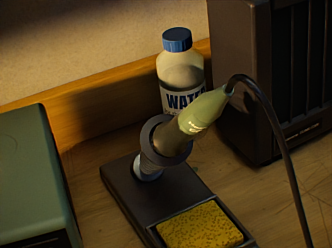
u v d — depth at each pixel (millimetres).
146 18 588
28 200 411
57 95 573
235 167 559
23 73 564
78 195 552
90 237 507
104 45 585
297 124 536
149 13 586
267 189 529
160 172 537
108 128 622
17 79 565
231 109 539
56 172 435
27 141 468
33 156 452
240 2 448
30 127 484
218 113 339
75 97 583
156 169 485
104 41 582
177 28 555
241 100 513
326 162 548
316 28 490
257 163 536
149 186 529
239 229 468
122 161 561
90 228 516
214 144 590
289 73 499
